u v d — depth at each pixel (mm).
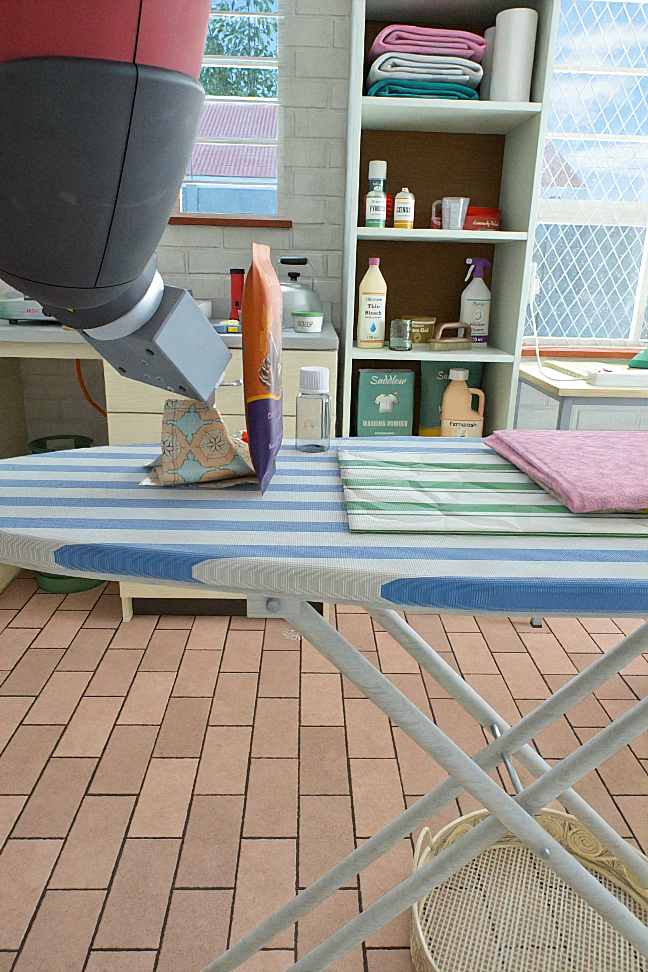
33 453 2207
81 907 1151
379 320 2071
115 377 1818
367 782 1449
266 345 520
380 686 542
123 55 210
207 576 440
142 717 1635
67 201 234
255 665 1860
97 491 555
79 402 2376
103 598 2205
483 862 1261
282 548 453
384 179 2074
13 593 2221
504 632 2066
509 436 674
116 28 204
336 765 1496
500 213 2069
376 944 1103
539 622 2092
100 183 233
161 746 1539
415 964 1044
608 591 415
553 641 2024
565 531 488
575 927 1136
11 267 257
